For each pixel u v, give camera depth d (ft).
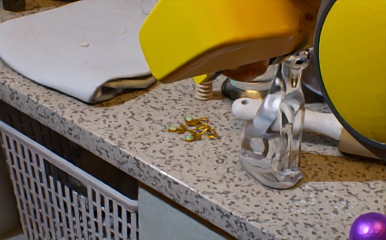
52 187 3.630
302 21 1.513
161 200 2.780
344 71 0.954
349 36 0.936
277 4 1.464
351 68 0.942
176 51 1.462
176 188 2.578
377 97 0.924
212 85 3.059
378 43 0.903
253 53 1.611
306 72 2.937
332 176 2.604
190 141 2.738
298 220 2.415
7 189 4.103
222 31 1.398
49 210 3.768
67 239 3.789
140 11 3.518
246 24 1.414
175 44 1.461
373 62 0.913
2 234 4.214
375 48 0.907
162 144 2.722
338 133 2.661
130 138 2.746
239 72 1.793
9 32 3.202
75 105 2.909
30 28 3.266
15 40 3.176
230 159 2.663
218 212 2.483
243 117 2.741
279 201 2.487
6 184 4.082
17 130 3.907
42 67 3.060
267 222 2.402
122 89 3.011
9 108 3.814
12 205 4.184
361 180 2.591
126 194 3.717
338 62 0.960
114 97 2.964
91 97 2.872
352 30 0.931
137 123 2.824
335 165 2.654
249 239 2.437
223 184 2.549
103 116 2.855
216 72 1.767
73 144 4.023
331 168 2.640
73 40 3.248
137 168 2.678
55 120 2.897
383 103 0.921
